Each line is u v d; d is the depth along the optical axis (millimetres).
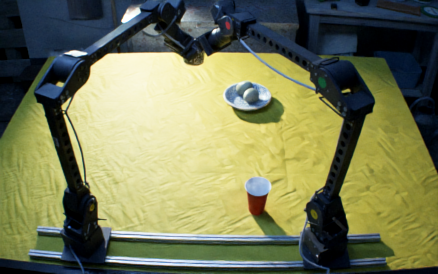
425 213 1451
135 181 1576
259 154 1685
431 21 2473
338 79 991
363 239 1358
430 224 1413
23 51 3831
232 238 1370
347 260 1288
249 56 2230
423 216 1441
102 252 1308
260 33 1207
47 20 3060
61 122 1067
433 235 1376
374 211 1466
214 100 1944
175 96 1968
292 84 2042
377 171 1613
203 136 1763
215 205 1495
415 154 1682
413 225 1413
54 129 1067
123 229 1412
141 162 1651
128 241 1376
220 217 1456
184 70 2130
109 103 1932
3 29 3126
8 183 1554
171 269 1300
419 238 1370
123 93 1989
